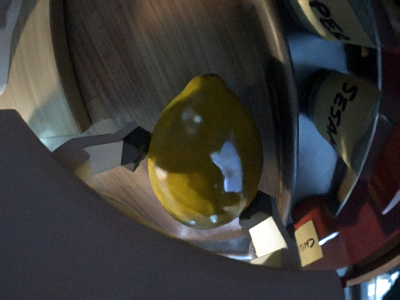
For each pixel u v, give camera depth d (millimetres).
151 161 60
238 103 53
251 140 51
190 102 51
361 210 289
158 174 56
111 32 69
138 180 140
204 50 73
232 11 59
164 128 54
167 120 55
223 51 72
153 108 96
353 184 78
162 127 56
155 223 191
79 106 93
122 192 157
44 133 102
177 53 76
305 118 80
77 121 91
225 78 81
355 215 326
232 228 178
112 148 61
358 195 325
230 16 61
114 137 62
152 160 59
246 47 69
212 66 78
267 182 123
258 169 55
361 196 303
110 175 142
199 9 60
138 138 69
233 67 76
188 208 53
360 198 308
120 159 70
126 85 89
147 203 162
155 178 58
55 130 98
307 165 100
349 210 380
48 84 74
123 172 136
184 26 67
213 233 191
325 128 55
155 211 170
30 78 71
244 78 79
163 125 55
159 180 56
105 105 98
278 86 60
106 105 98
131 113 100
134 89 90
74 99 87
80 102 93
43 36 54
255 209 67
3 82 66
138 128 74
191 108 50
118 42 73
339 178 101
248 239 200
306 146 91
